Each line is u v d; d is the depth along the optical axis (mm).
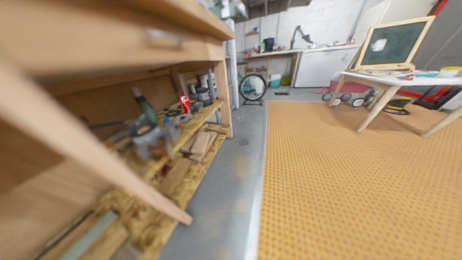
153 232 380
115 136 391
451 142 670
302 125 1129
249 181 684
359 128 897
